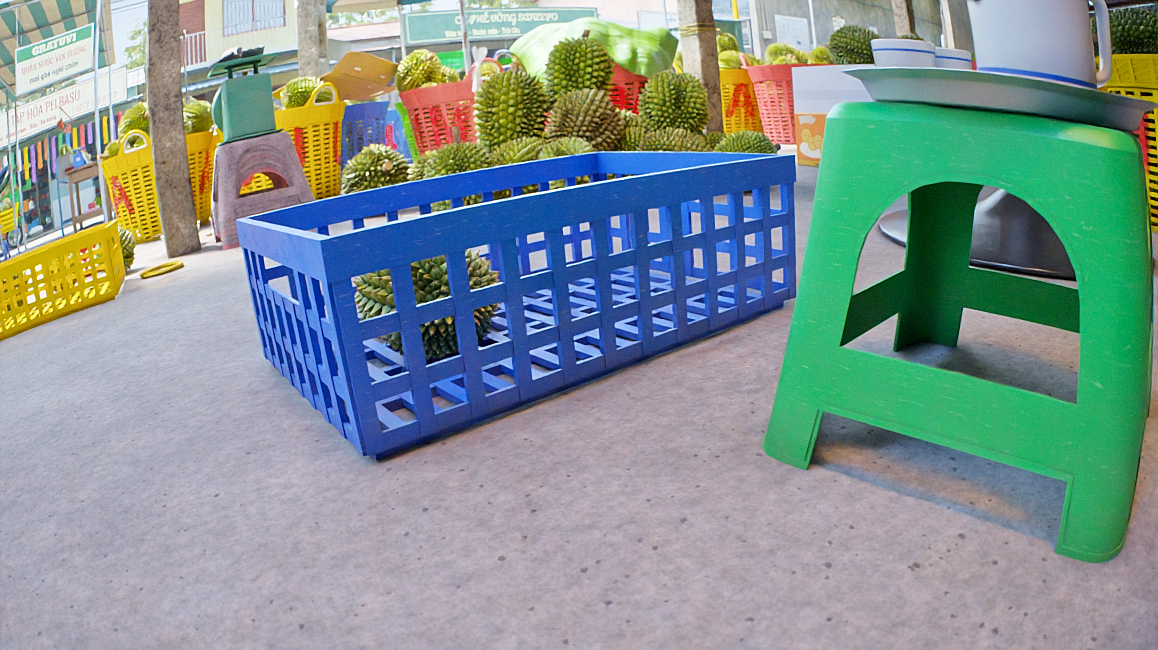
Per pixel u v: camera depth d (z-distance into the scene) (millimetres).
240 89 2063
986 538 385
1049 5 315
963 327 759
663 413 637
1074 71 326
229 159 2074
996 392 383
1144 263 292
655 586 406
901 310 687
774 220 843
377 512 517
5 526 478
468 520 498
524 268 1108
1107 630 260
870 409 462
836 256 468
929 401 424
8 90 6598
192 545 476
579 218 662
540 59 3081
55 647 327
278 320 741
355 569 446
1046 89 316
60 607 374
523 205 622
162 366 943
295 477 580
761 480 506
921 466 487
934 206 649
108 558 450
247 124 2107
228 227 2096
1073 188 316
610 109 2074
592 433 614
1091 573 311
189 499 548
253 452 635
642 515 482
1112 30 1157
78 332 1275
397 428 596
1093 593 294
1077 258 323
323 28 4333
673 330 772
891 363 445
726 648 345
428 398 606
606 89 2245
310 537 487
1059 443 346
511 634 376
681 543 445
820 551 414
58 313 1480
